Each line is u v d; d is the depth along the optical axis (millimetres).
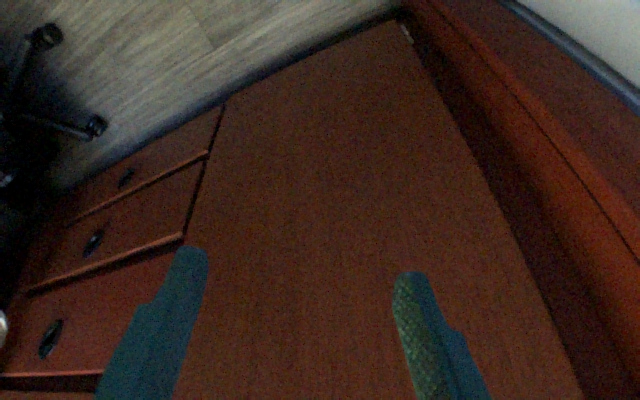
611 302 167
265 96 577
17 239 941
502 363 182
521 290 202
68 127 740
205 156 563
